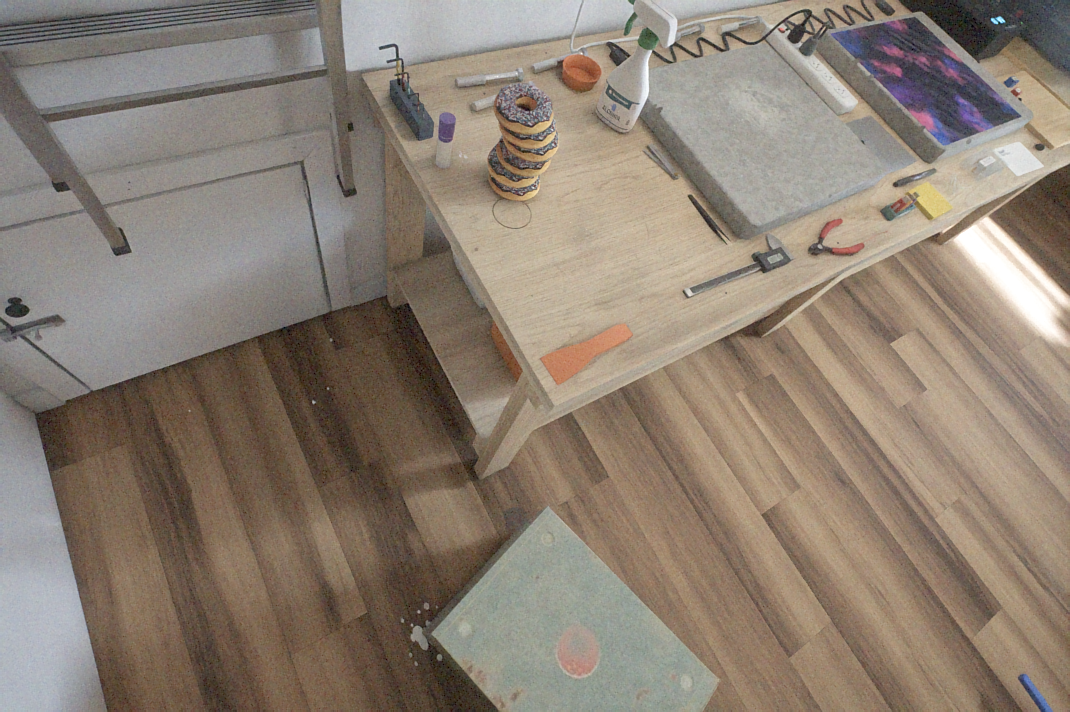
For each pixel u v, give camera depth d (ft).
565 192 3.185
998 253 8.025
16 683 2.990
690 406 5.772
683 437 5.590
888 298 7.122
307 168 3.679
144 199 3.267
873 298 7.064
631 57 3.172
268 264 4.292
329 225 4.264
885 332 6.840
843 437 6.002
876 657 4.997
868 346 6.676
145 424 4.588
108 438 4.483
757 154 3.481
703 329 2.948
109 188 3.097
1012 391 6.843
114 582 4.062
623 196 3.268
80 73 2.590
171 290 4.010
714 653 4.720
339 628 4.228
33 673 3.158
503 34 3.610
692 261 3.151
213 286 4.194
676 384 5.857
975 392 6.705
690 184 3.438
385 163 3.945
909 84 4.247
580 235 3.062
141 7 2.487
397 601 4.393
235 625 4.099
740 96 3.721
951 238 7.660
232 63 2.900
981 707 4.994
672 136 3.449
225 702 3.886
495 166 2.920
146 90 2.801
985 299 7.511
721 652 4.735
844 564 5.338
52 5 2.324
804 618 5.019
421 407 5.154
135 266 3.657
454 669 4.267
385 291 5.517
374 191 4.270
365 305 5.506
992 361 7.005
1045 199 8.915
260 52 2.924
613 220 3.165
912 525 5.690
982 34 4.735
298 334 5.222
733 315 3.035
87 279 3.552
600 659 3.453
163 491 4.395
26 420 4.272
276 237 4.083
